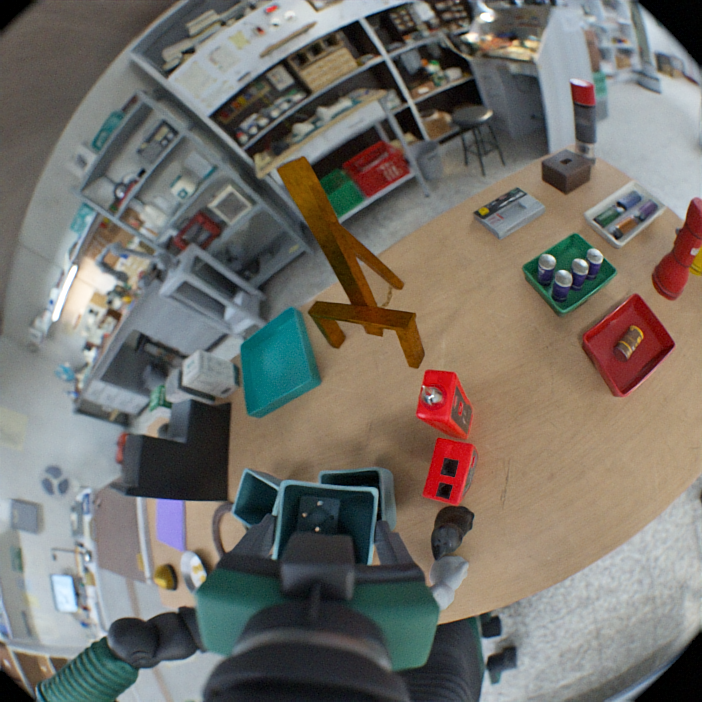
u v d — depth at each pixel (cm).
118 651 9.6
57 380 242.2
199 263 188.6
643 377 19.3
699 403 13.3
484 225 42.5
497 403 32.3
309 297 197.3
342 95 148.0
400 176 159.9
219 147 155.2
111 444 277.7
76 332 216.2
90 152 101.1
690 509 29.7
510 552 23.3
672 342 17.2
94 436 260.4
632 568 38.7
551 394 28.5
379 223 189.6
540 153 132.7
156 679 46.8
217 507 50.2
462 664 32.5
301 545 10.8
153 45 74.0
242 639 6.0
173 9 49.7
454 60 125.9
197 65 90.5
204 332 219.5
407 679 31.1
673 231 19.6
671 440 15.4
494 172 150.0
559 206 35.4
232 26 75.1
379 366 44.5
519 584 20.5
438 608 7.8
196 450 48.4
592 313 28.0
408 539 31.0
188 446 47.1
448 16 81.5
